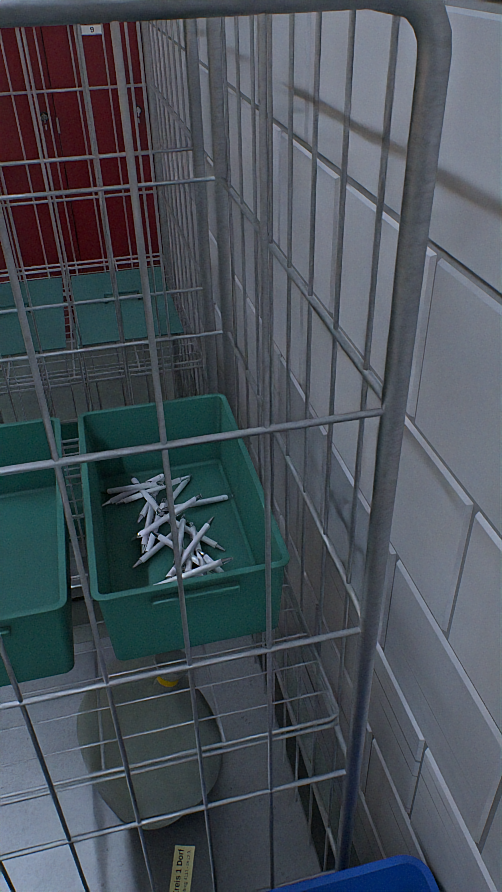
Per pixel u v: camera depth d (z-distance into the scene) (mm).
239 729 1645
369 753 1363
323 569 972
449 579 869
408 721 1098
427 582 938
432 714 995
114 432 1300
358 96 912
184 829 1466
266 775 1555
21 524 1250
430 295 812
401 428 641
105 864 1416
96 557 993
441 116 488
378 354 981
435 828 1054
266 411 604
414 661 1031
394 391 615
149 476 1352
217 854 1425
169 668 771
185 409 1309
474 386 734
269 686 829
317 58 686
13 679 721
